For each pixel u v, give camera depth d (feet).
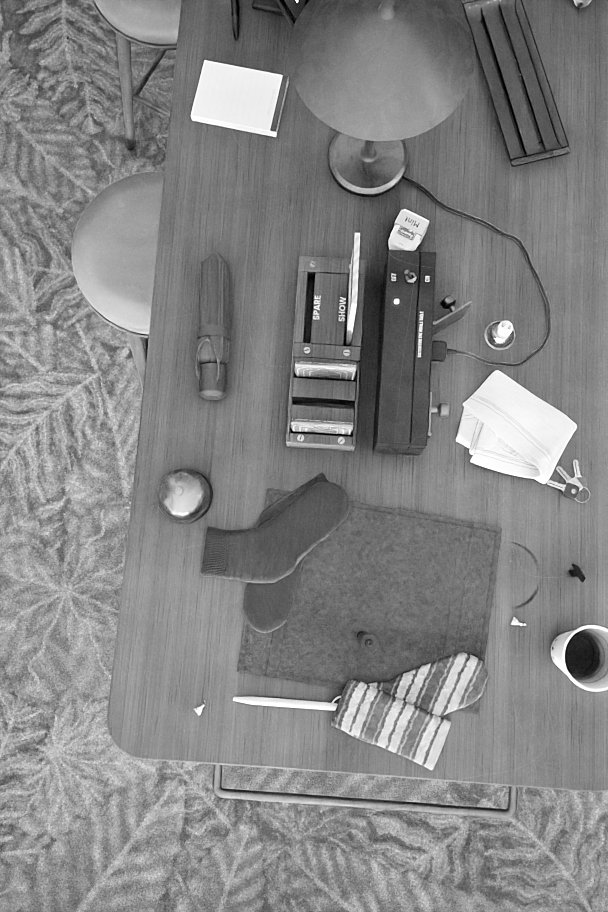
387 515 4.337
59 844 6.844
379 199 4.660
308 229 4.631
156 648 4.237
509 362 4.494
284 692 4.198
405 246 4.492
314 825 6.865
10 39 8.117
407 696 4.155
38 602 7.182
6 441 7.428
